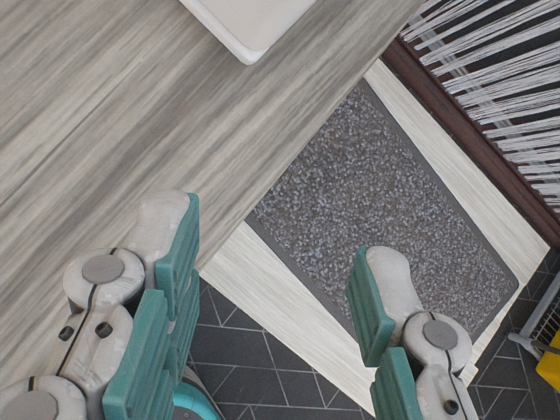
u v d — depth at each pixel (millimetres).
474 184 1421
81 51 233
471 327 1418
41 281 229
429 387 96
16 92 224
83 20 233
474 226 1415
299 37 270
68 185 232
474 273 1418
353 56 281
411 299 115
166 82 246
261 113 263
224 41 223
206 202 254
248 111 261
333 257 1266
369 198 1298
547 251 1518
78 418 71
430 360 102
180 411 894
